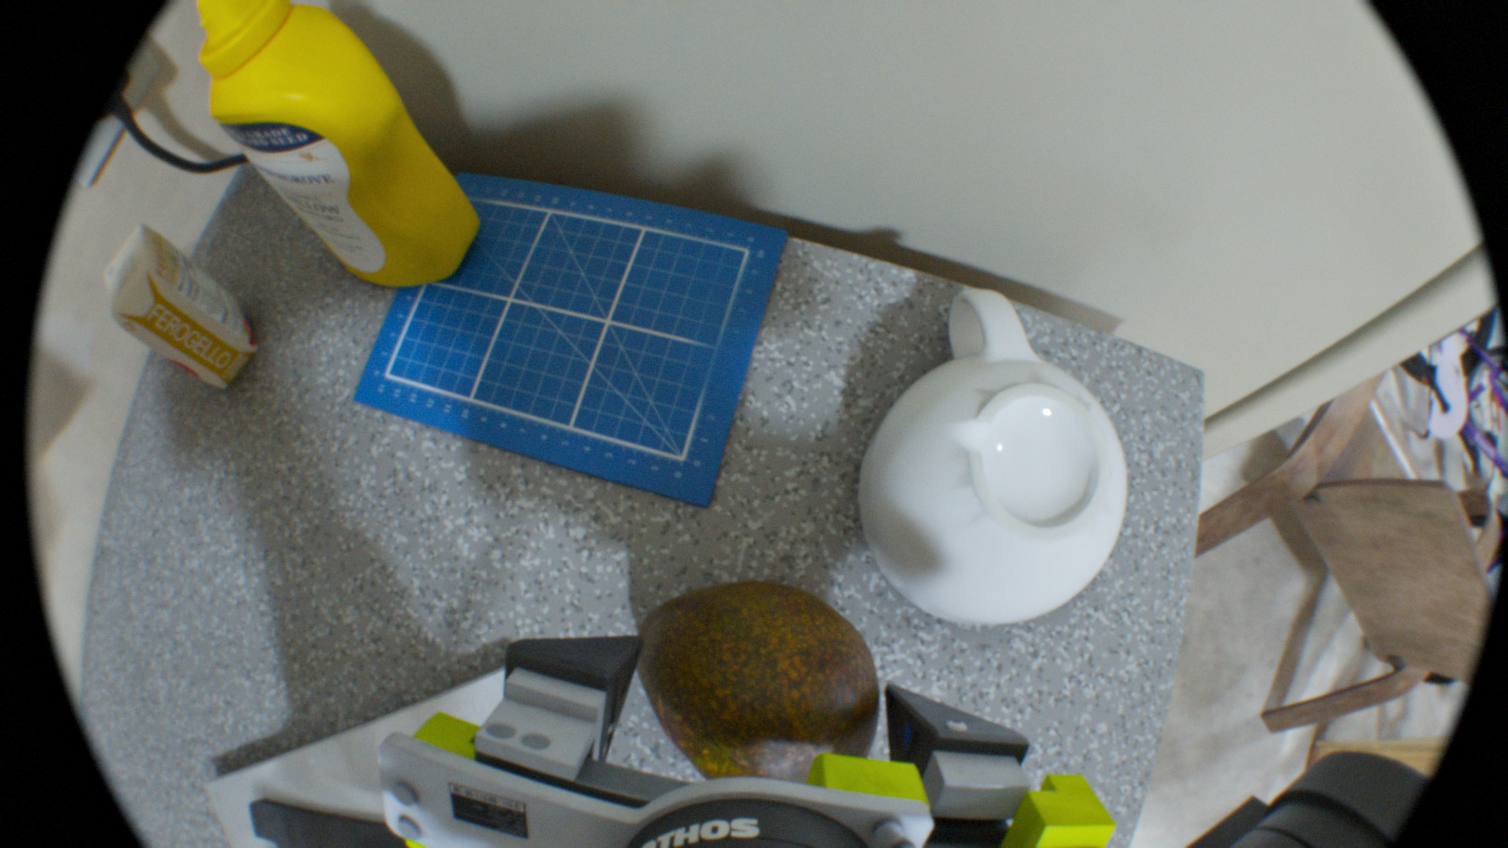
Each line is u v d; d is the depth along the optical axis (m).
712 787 0.114
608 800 0.123
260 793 0.215
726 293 0.299
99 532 0.252
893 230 0.368
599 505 0.275
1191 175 0.244
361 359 0.288
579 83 0.303
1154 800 1.062
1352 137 0.171
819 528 0.276
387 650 0.254
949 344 0.300
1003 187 0.304
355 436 0.278
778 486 0.280
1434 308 0.221
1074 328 0.306
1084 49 0.206
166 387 0.279
